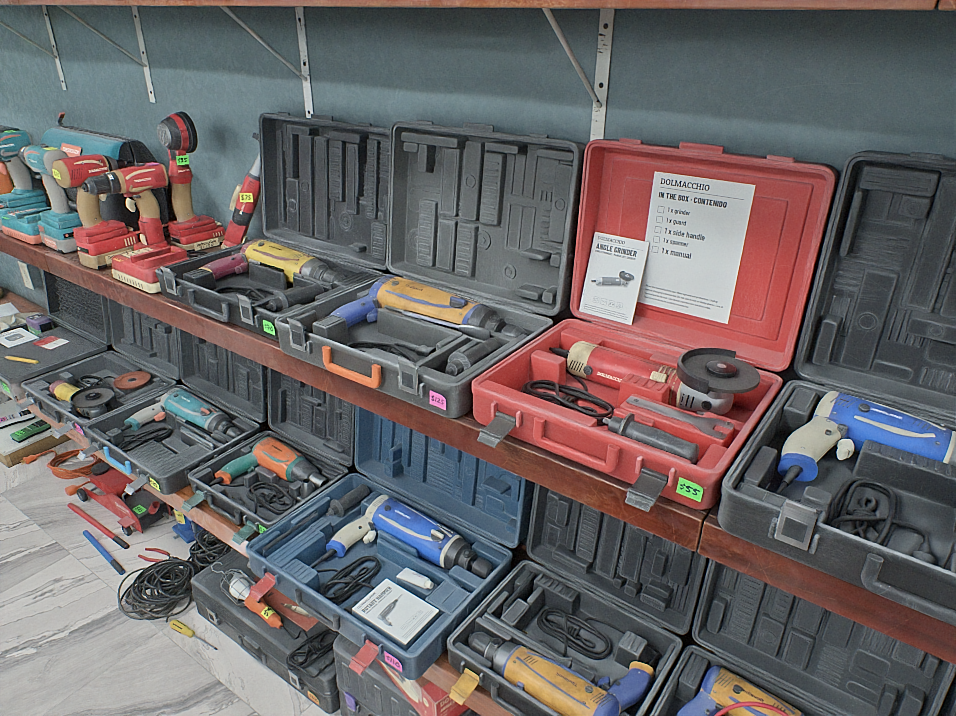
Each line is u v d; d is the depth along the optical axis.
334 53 1.477
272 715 1.980
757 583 1.277
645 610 1.416
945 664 1.116
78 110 2.209
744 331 1.133
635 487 0.882
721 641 1.346
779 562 0.826
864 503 0.870
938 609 0.706
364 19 1.396
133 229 1.914
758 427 0.943
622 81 1.129
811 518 0.754
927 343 0.987
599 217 1.226
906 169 0.920
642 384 1.059
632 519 0.938
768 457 0.902
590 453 0.952
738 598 1.308
